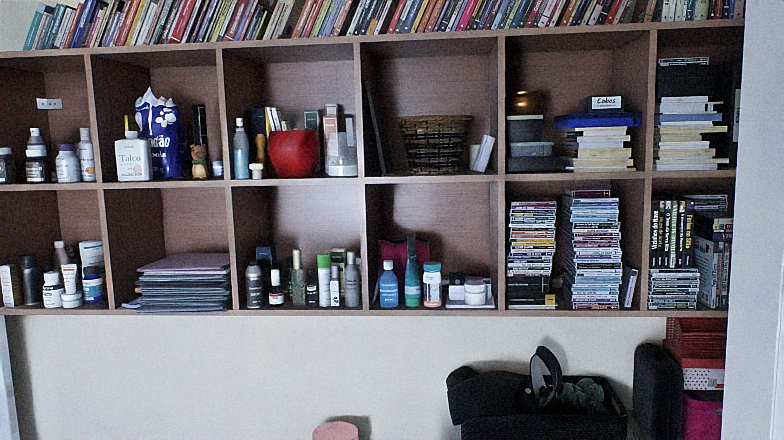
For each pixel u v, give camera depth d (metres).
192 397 2.103
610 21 1.490
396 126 1.889
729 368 0.665
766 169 0.582
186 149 1.851
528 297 1.614
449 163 1.613
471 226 1.913
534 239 1.615
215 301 1.687
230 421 2.103
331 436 1.894
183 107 1.947
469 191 1.897
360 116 1.568
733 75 1.567
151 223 1.936
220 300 1.698
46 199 1.983
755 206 0.604
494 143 1.668
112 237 1.712
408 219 1.929
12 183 1.742
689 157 1.521
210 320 2.053
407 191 1.916
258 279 1.690
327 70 1.884
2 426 2.044
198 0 1.686
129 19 1.711
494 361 1.976
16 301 1.780
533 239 1.615
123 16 1.710
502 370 1.978
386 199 1.927
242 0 1.671
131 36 1.720
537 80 1.826
